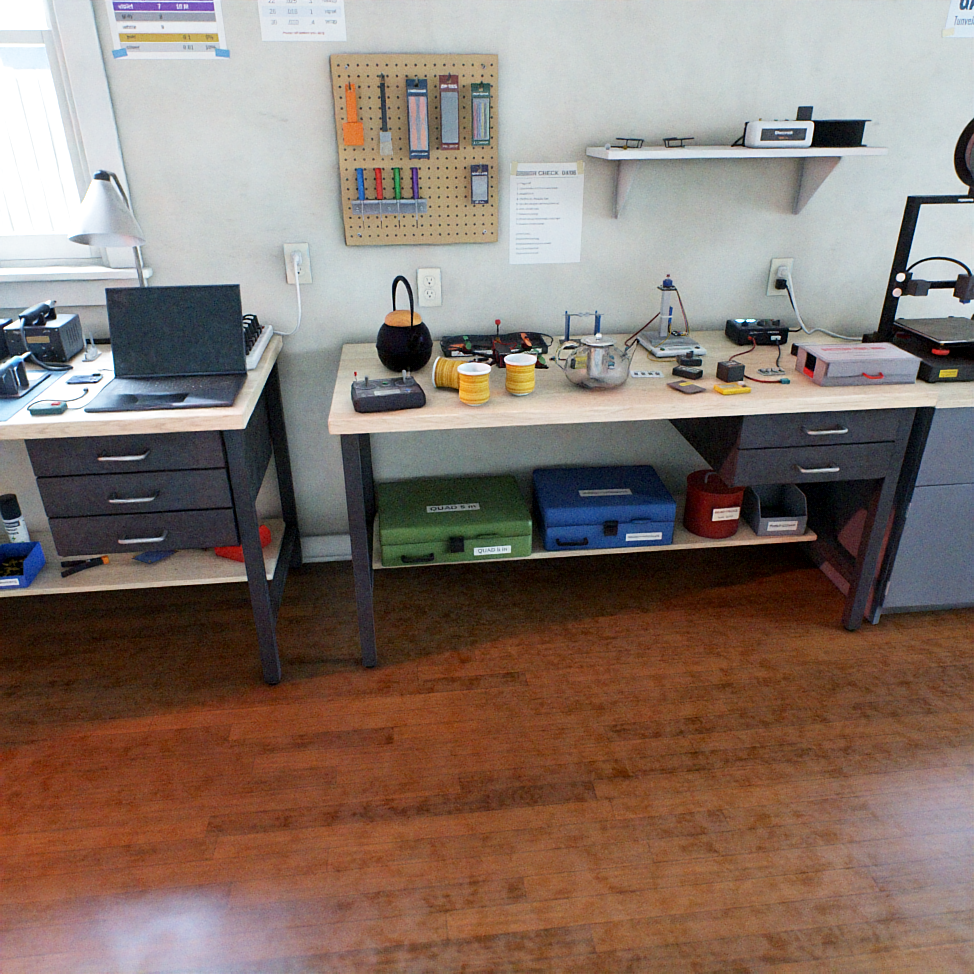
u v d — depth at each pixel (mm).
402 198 2164
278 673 2062
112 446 1724
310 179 2140
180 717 1973
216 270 2218
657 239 2318
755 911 1484
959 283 2128
